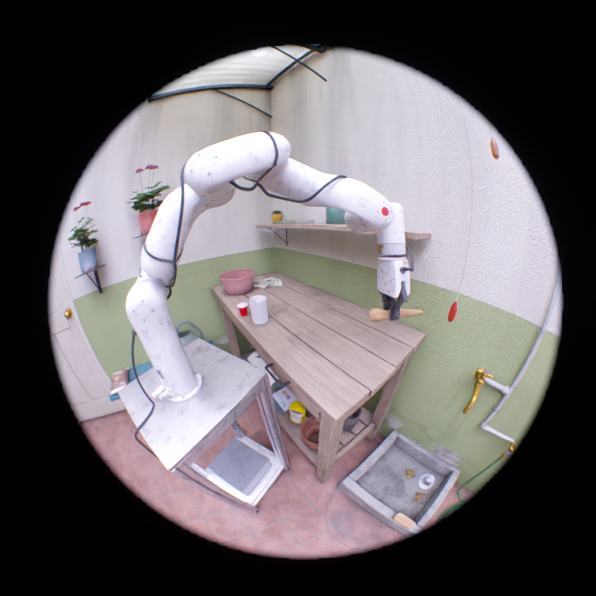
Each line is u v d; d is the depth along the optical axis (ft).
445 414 2.188
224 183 0.883
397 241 1.400
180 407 1.272
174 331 1.280
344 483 2.215
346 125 2.184
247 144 0.809
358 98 1.785
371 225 1.208
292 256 4.381
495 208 1.190
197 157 0.758
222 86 2.261
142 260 0.972
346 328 2.478
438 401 2.281
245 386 1.560
